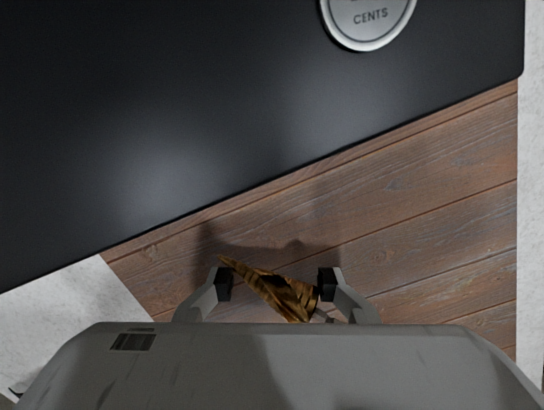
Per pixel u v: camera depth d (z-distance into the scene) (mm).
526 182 182
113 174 63
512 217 192
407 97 59
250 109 58
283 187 174
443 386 78
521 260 210
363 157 168
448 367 83
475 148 169
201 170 64
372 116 60
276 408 73
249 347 90
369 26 51
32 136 58
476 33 54
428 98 59
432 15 53
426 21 53
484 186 180
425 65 56
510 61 57
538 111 162
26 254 71
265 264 199
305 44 54
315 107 59
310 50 54
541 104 160
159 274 198
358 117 60
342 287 128
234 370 83
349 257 200
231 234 186
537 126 166
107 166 62
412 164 171
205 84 56
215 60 54
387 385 78
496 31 54
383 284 212
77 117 57
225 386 79
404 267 206
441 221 190
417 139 165
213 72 55
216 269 143
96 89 55
